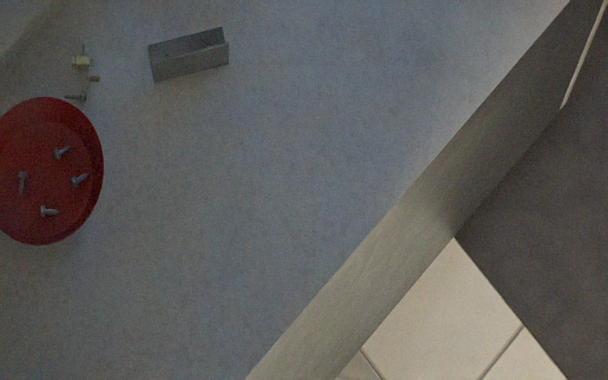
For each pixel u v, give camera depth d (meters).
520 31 1.281
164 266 1.204
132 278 1.200
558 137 1.647
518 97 1.382
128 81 1.252
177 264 1.205
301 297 1.200
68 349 1.180
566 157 1.640
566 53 1.444
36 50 1.258
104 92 1.248
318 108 1.252
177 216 1.217
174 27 1.269
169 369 1.178
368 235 1.221
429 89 1.261
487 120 1.329
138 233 1.211
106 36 1.264
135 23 1.269
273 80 1.258
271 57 1.264
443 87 1.262
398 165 1.239
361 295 1.361
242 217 1.219
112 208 1.217
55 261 1.201
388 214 1.232
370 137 1.245
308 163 1.236
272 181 1.230
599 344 1.576
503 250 1.604
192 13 1.274
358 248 1.220
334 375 1.517
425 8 1.284
